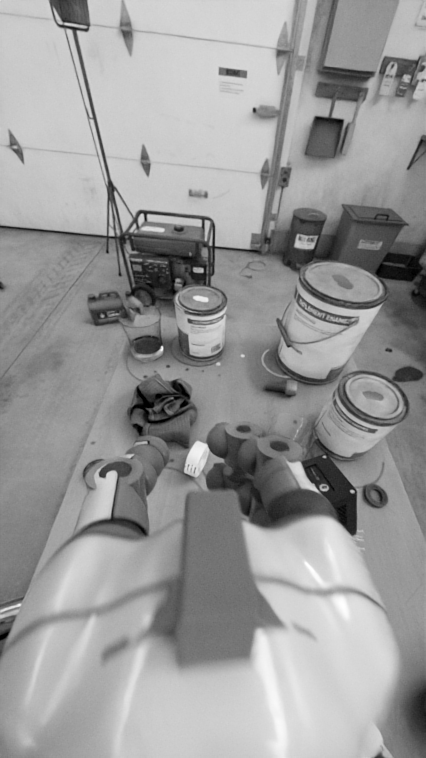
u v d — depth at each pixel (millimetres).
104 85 1804
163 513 382
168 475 417
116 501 103
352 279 461
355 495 295
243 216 2401
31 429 1265
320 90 1816
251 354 606
